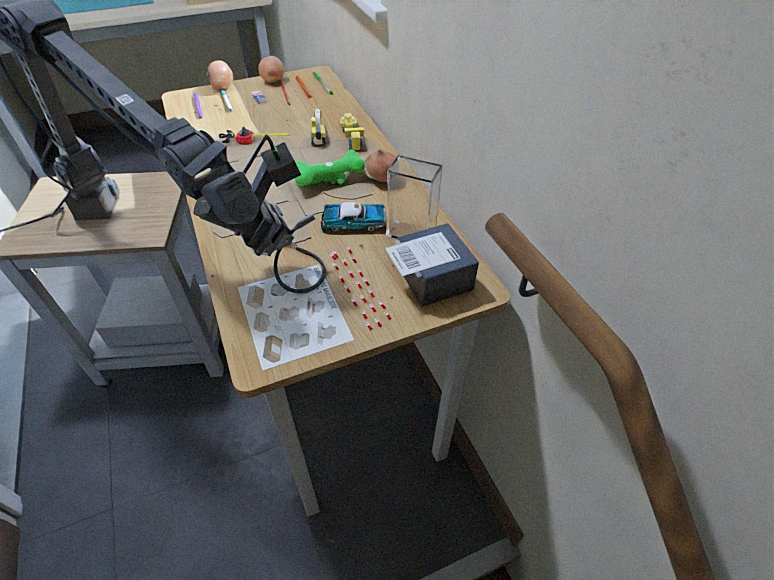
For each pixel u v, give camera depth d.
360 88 1.420
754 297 0.500
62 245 1.209
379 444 1.514
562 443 0.941
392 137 1.299
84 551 1.308
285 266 0.961
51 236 1.231
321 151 1.233
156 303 1.566
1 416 1.565
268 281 0.933
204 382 1.660
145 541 1.325
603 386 0.773
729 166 0.485
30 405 1.598
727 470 0.595
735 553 0.622
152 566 1.285
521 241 0.746
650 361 0.662
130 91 0.796
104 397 1.619
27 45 0.841
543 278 0.701
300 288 0.922
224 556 1.302
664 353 0.635
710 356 0.570
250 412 1.585
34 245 1.209
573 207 0.716
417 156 1.183
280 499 1.401
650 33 0.522
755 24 0.427
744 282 0.505
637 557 0.821
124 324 1.508
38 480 1.434
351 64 1.432
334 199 1.106
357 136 1.206
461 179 1.010
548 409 0.953
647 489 0.614
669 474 0.595
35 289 1.287
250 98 1.425
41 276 1.989
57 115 1.048
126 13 1.879
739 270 0.507
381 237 1.020
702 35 0.472
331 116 1.358
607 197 0.648
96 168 1.184
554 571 1.145
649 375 0.671
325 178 1.113
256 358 0.816
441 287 0.872
